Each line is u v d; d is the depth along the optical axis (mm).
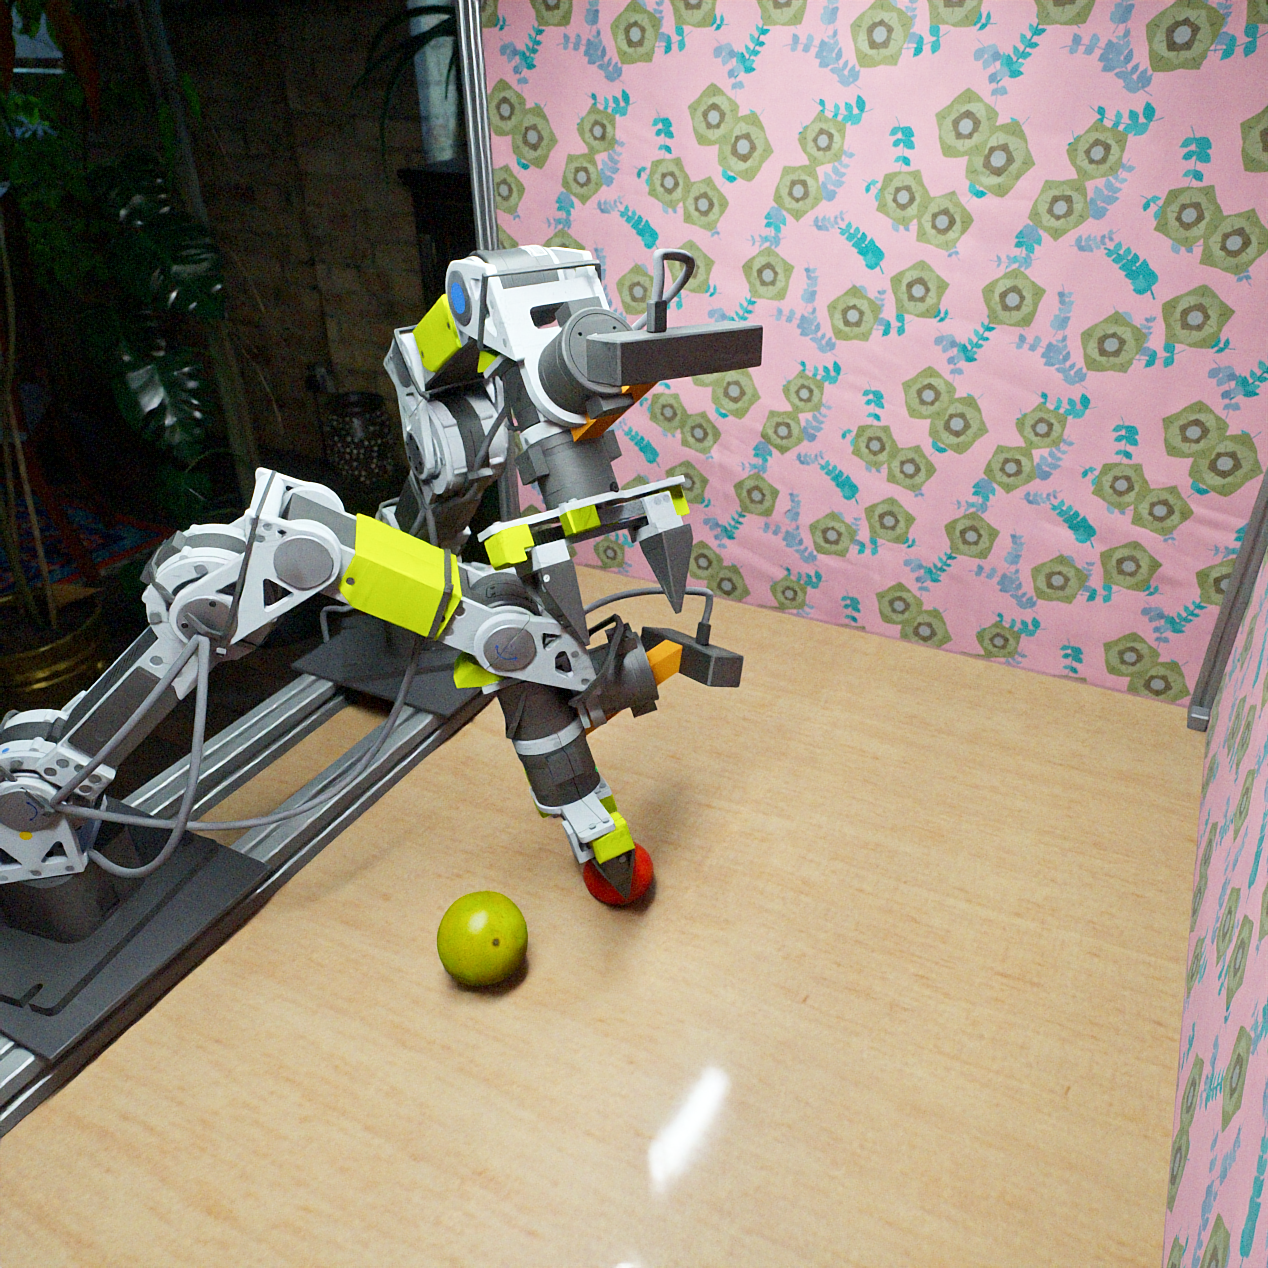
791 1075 728
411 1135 692
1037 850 920
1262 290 895
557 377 657
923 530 1145
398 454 3140
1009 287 987
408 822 959
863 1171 668
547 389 673
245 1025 768
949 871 899
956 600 1167
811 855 917
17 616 2160
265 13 2903
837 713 1101
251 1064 739
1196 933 801
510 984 798
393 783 1000
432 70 2555
